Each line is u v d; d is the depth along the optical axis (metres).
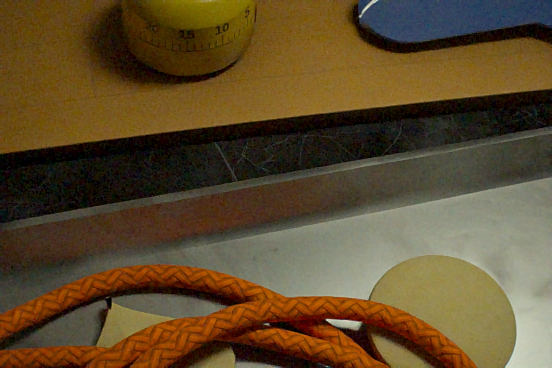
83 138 0.407
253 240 0.385
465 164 0.404
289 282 0.373
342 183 0.389
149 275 0.360
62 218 0.359
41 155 0.406
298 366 0.350
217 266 0.375
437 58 0.457
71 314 0.355
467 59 0.459
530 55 0.466
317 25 0.465
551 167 0.420
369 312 0.348
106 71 0.433
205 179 0.404
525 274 0.385
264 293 0.358
